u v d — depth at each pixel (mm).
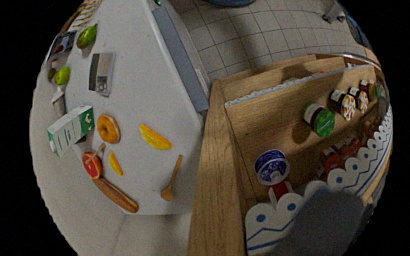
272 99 334
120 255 369
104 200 577
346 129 357
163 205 501
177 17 650
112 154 392
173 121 342
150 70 287
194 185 434
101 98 314
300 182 465
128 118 341
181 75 306
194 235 91
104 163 423
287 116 352
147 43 258
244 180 453
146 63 280
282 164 344
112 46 251
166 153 383
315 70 574
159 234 509
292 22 813
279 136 378
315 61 550
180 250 410
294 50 944
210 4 808
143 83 301
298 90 318
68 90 293
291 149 397
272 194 413
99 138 374
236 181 133
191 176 417
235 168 157
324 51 884
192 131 352
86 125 305
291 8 733
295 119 354
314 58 847
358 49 675
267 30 892
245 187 469
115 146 384
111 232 487
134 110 331
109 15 199
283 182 423
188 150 376
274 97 332
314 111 286
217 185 135
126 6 196
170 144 365
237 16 856
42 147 218
